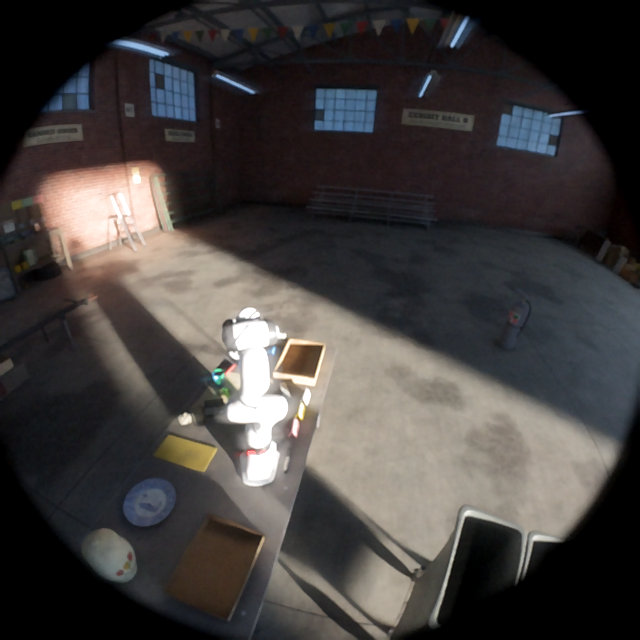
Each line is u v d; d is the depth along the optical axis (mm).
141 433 2284
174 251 6536
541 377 3145
